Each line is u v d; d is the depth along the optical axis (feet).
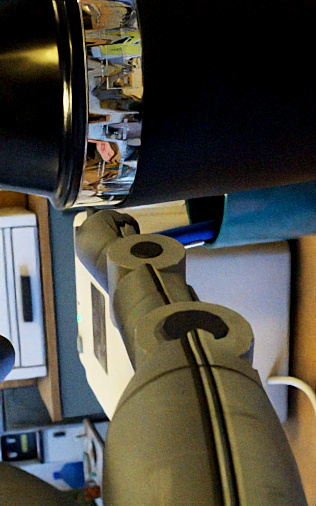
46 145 0.849
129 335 0.491
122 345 1.606
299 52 0.876
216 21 0.846
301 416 1.703
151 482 0.319
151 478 0.320
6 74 0.813
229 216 1.302
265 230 1.350
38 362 6.331
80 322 2.162
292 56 0.873
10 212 6.502
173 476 0.316
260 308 1.655
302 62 0.877
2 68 0.813
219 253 1.609
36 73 0.814
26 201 6.866
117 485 0.335
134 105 0.829
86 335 2.007
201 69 0.836
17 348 6.292
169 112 0.838
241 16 0.859
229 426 0.337
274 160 0.933
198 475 0.313
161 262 0.539
